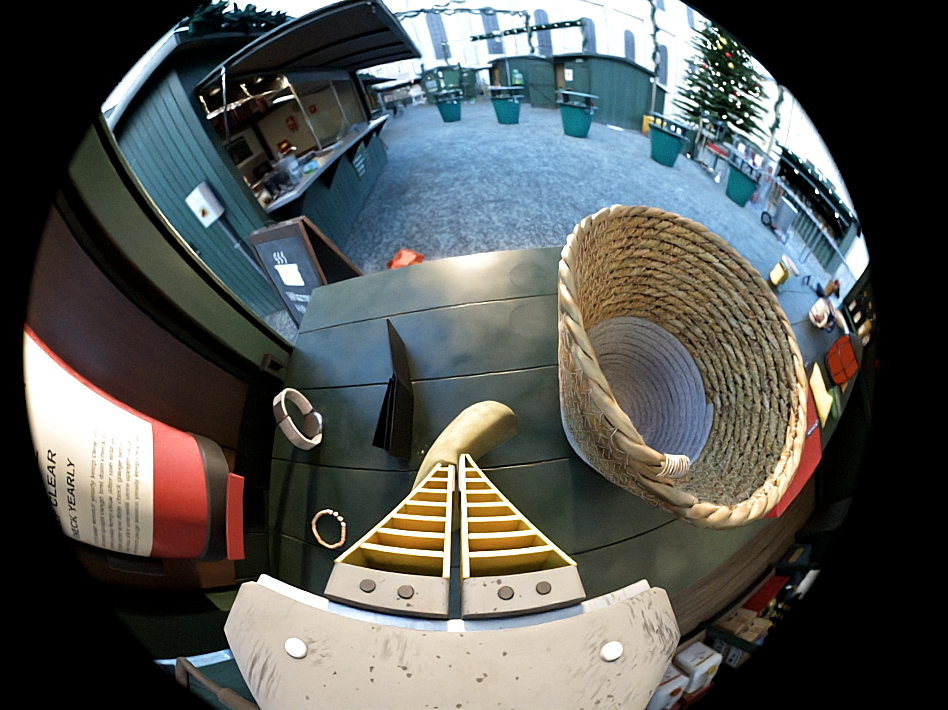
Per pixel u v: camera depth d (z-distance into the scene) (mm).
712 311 156
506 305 392
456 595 205
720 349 154
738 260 109
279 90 940
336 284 503
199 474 127
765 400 86
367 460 310
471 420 150
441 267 462
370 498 283
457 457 117
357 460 312
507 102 3552
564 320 112
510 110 3753
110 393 84
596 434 109
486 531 76
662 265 177
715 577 385
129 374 119
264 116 2144
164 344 183
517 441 291
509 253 451
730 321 138
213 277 246
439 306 414
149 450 82
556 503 244
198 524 100
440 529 76
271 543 254
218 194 849
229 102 1130
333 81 1741
